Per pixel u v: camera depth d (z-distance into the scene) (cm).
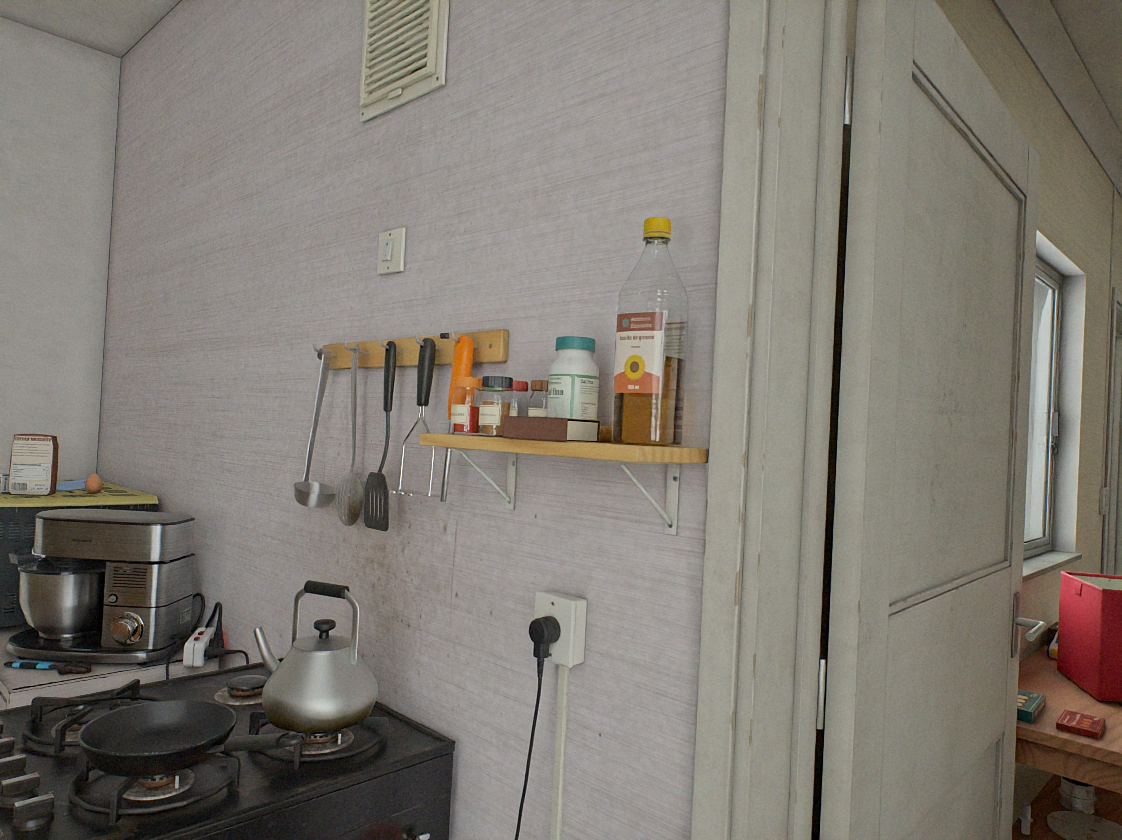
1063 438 288.5
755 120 88.7
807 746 94.6
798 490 93.3
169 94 231.1
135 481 236.3
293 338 168.2
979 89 130.9
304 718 111.5
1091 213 290.2
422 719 129.7
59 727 110.6
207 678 145.1
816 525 94.8
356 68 154.8
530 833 110.5
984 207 139.8
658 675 96.1
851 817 96.5
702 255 94.5
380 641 139.5
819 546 97.8
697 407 94.0
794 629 93.5
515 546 115.5
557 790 106.2
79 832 90.2
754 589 87.2
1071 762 169.0
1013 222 156.6
